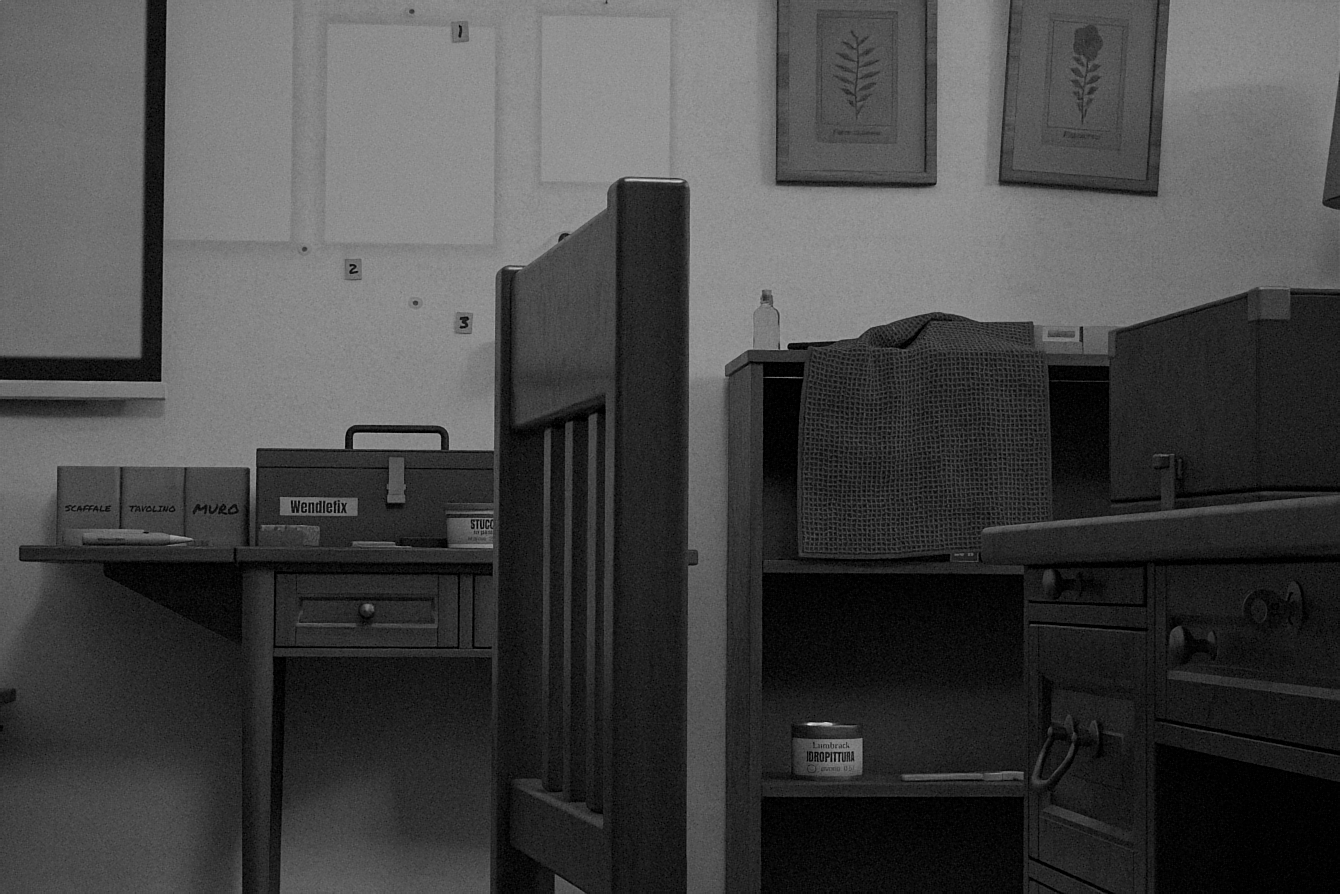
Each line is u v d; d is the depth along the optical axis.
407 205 4.548
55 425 4.488
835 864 4.530
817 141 4.596
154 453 4.499
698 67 4.596
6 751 4.461
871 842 4.537
